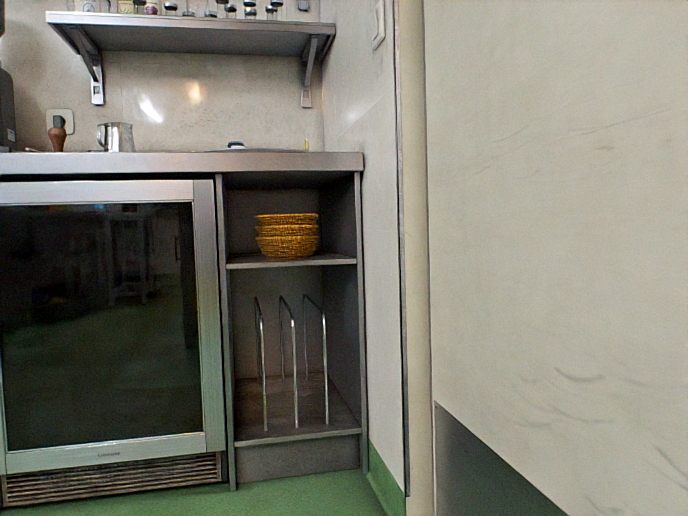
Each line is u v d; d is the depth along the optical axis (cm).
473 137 87.0
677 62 46.5
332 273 180.7
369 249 137.1
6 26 175.9
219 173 133.7
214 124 191.4
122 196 127.4
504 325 79.5
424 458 115.1
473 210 88.2
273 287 197.4
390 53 111.8
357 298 143.9
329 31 166.5
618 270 55.0
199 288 132.3
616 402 56.1
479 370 88.6
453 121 94.6
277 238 144.3
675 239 47.6
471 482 93.3
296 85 196.5
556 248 65.6
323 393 176.8
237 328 195.5
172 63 187.2
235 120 192.8
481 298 86.7
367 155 134.9
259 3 192.1
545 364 69.1
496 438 83.6
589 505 61.3
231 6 167.7
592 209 58.7
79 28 158.4
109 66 183.1
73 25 154.2
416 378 113.6
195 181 130.6
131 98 185.1
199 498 136.1
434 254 106.6
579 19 59.3
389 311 121.2
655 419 50.9
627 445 54.8
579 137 60.3
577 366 62.5
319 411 159.7
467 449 94.5
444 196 100.2
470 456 93.3
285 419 153.9
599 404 58.9
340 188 160.5
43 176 127.4
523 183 72.5
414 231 111.7
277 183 169.1
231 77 191.6
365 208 139.4
